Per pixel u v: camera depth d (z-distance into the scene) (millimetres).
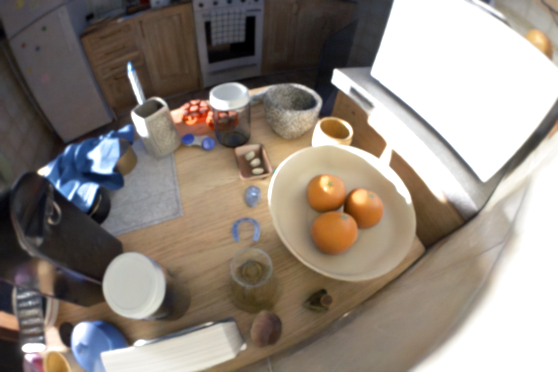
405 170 408
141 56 1342
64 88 1079
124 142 418
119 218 358
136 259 203
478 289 90
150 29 1209
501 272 79
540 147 181
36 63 765
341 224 306
